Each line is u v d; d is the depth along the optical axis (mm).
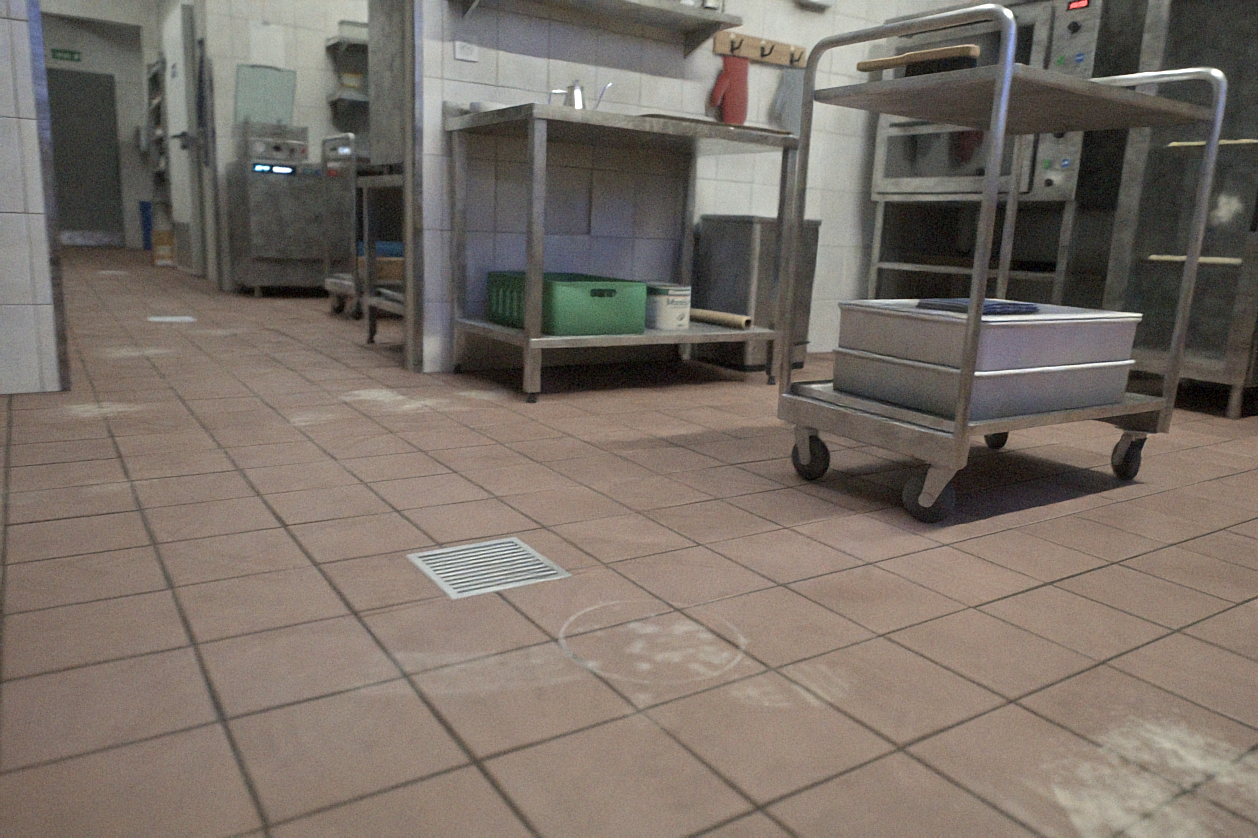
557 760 926
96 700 998
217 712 989
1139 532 1773
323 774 887
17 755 892
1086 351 1942
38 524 1535
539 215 2647
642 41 3449
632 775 907
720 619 1284
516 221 3304
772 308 3266
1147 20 3132
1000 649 1230
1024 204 3800
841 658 1182
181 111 7071
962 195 3736
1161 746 1008
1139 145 3187
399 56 3388
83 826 795
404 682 1070
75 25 10669
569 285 2796
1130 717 1067
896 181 3970
